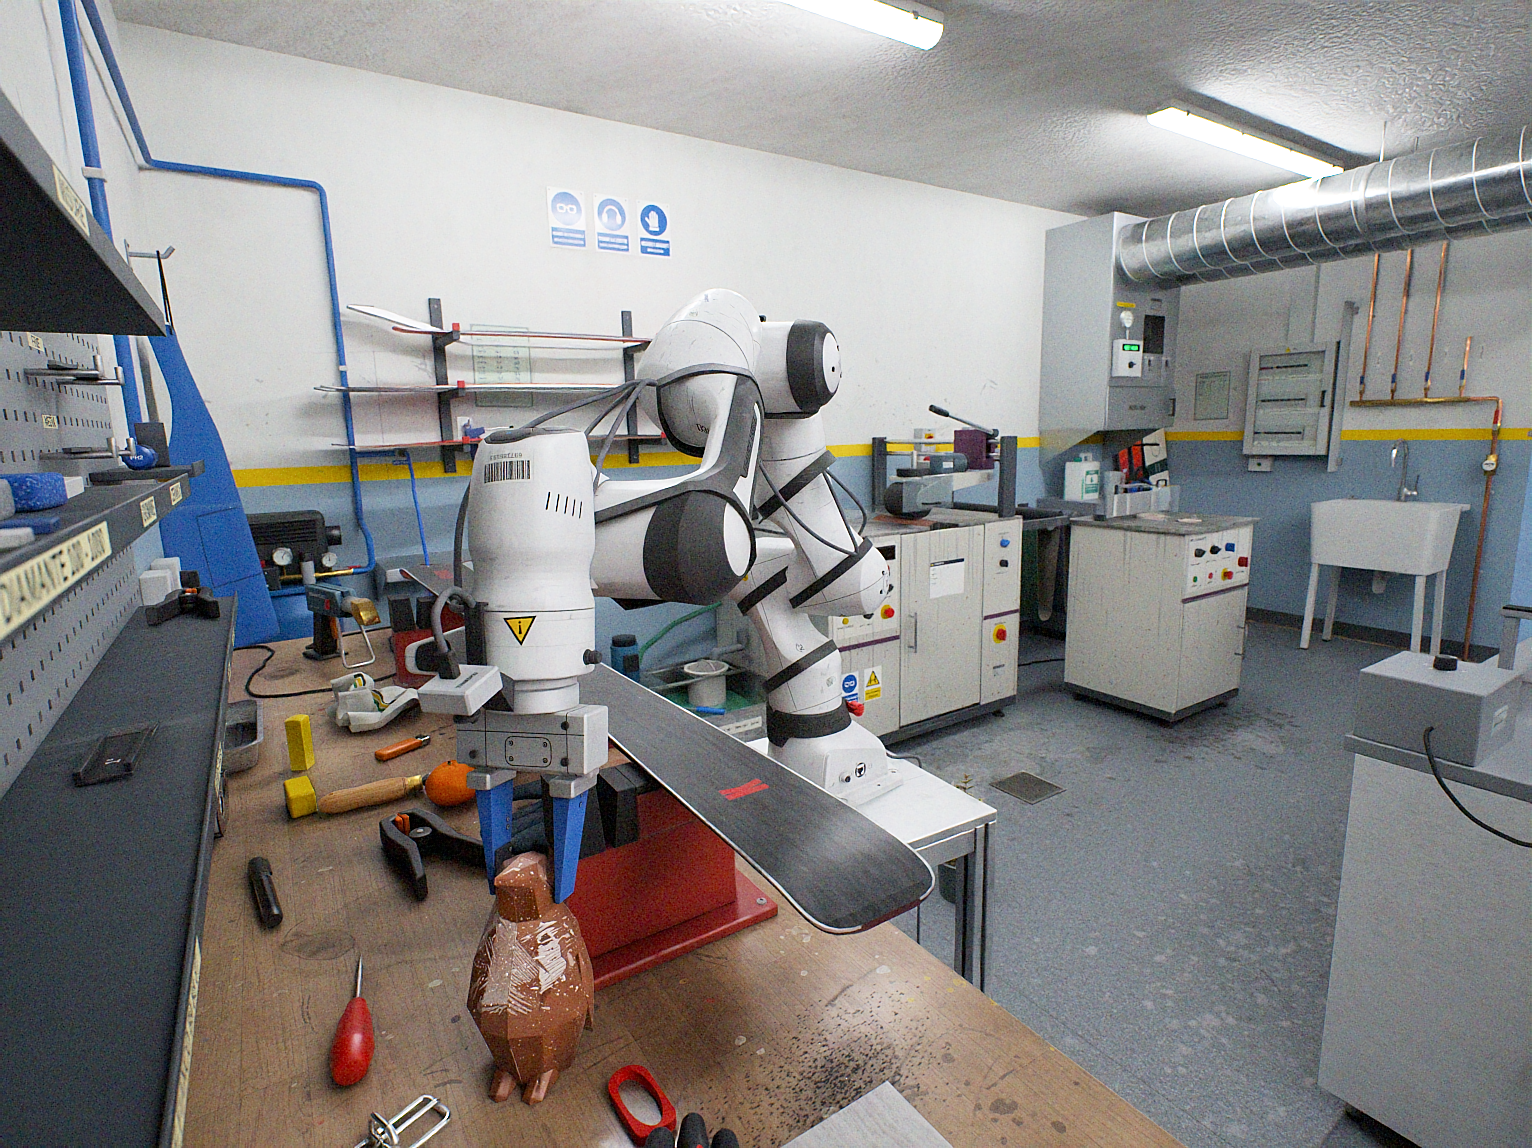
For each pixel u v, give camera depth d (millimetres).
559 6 2283
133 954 392
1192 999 1828
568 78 2747
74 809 550
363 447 2536
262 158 2529
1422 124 3389
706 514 564
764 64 2679
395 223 2760
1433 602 4357
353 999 614
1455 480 4216
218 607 1131
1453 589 4276
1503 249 3953
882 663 3109
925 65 2716
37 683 689
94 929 413
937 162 3723
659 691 3431
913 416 4227
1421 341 4270
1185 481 5447
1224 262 3904
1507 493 4046
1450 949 1312
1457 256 4104
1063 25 2465
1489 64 2819
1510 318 3960
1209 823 2620
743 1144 499
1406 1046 1383
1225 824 2611
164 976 375
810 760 1122
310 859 851
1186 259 4001
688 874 700
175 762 627
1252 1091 1575
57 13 1347
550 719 538
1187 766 3054
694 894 707
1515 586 4061
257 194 2534
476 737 553
